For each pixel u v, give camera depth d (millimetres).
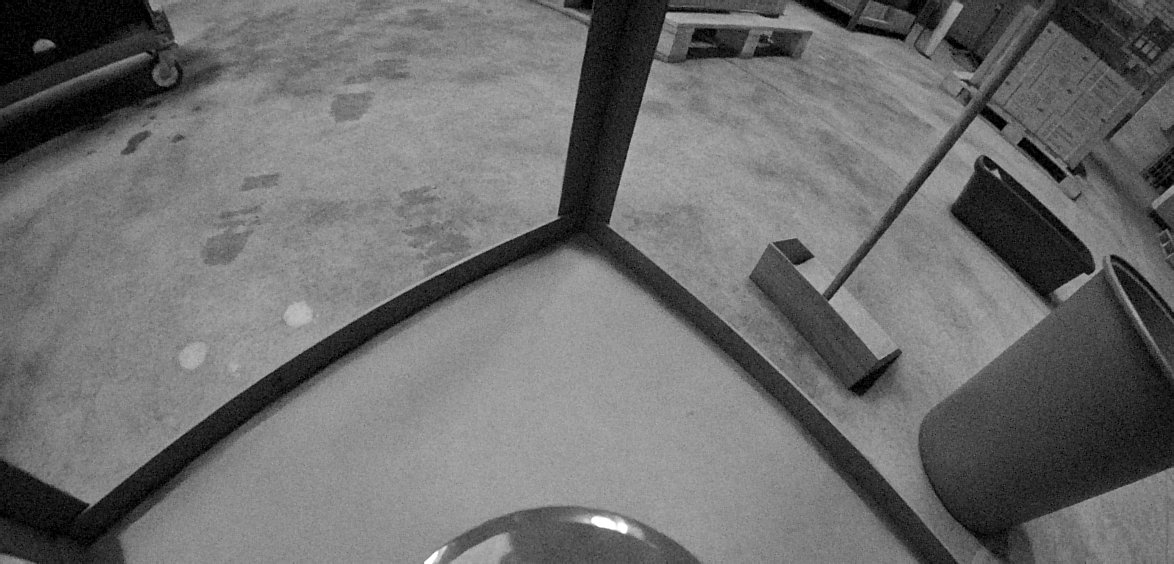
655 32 238
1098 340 416
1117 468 451
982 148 1824
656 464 337
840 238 964
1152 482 1005
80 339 499
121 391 492
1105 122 1692
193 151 689
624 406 350
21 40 545
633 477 329
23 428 431
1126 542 851
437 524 288
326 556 265
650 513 322
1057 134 1942
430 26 1065
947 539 696
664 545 303
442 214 727
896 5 2622
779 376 367
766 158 1047
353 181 724
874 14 2314
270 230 646
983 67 1990
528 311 366
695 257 808
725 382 380
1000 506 631
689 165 943
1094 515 845
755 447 362
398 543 278
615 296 391
